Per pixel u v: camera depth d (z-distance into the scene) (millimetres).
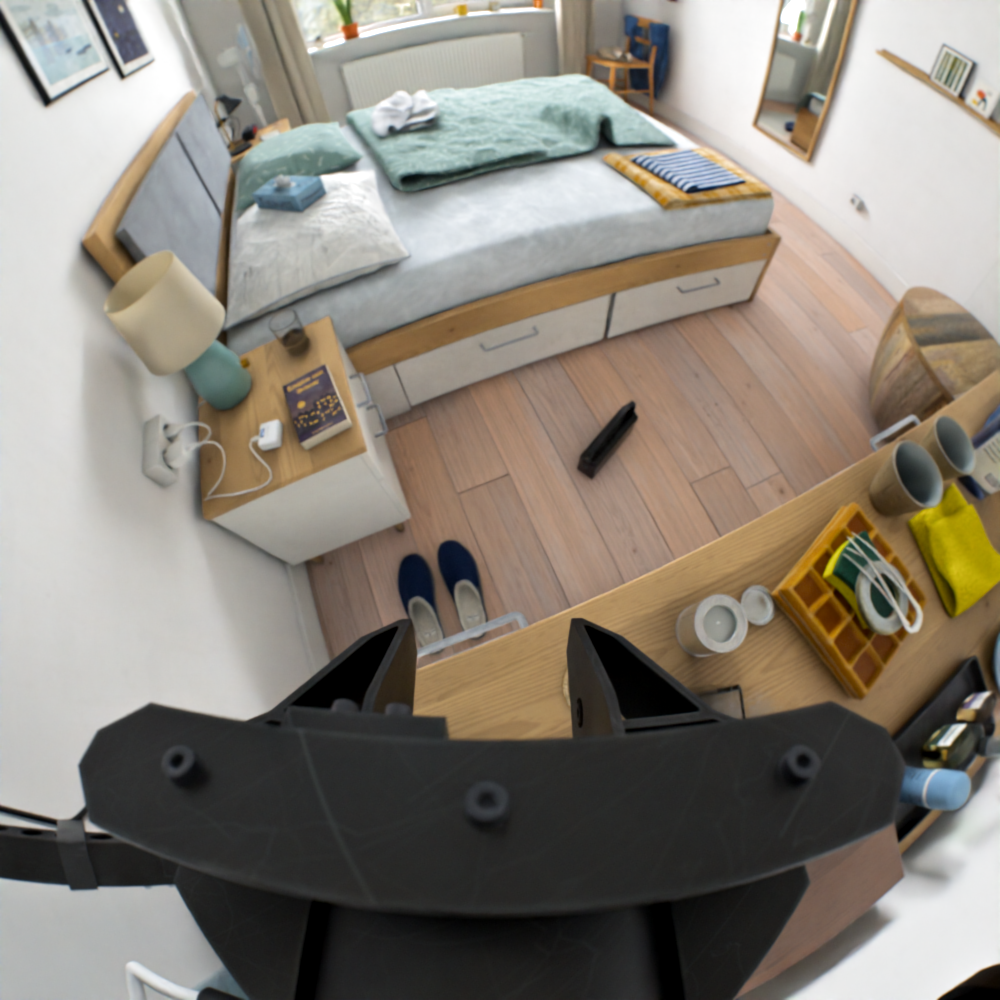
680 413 1445
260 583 1030
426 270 1107
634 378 1516
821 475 1307
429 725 54
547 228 1131
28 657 326
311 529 1073
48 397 470
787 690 376
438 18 1890
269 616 1007
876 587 350
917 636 370
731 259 1359
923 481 389
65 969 132
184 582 719
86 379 573
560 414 1481
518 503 1370
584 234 1149
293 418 862
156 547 669
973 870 162
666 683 91
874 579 353
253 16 1354
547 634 427
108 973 174
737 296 1582
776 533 441
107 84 590
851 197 1545
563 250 1178
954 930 117
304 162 1336
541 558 1296
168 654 596
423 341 1270
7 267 368
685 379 1499
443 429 1498
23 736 272
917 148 995
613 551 1284
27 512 392
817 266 1731
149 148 797
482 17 1985
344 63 2052
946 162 889
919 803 252
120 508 600
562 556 1293
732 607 369
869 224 1559
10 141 298
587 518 1331
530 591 1262
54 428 476
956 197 954
